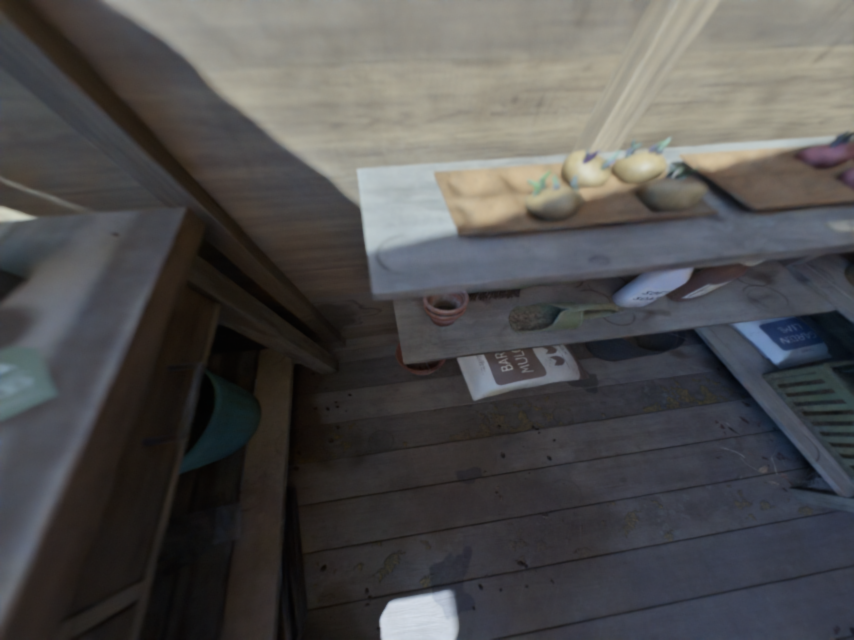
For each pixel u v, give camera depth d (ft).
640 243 0.973
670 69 1.034
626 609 2.382
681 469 2.973
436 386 3.474
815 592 2.445
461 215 0.968
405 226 1.020
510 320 2.156
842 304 2.286
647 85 1.076
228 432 1.996
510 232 1.003
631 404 3.357
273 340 2.226
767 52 1.133
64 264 1.038
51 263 1.040
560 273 0.894
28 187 1.247
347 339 3.684
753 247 0.963
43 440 0.699
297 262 2.015
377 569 2.519
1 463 0.670
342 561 2.549
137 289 0.972
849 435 2.742
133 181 1.285
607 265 0.913
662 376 3.556
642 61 1.000
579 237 0.989
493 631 2.308
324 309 2.785
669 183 0.935
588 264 0.915
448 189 1.050
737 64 1.160
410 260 0.923
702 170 1.128
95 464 0.715
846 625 2.333
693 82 1.205
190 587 1.880
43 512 0.617
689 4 0.867
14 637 0.534
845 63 1.215
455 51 0.995
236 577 1.908
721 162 1.205
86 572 0.784
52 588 0.596
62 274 1.010
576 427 3.207
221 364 2.817
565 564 2.543
